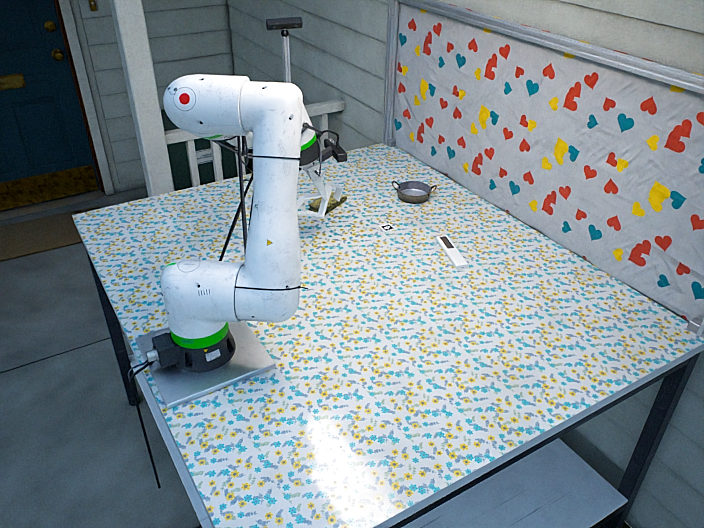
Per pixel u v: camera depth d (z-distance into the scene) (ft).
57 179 13.063
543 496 6.350
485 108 6.750
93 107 12.449
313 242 6.354
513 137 6.523
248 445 4.159
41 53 11.750
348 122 9.792
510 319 5.324
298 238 4.378
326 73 9.970
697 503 5.994
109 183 13.399
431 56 7.285
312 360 4.867
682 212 5.090
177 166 12.628
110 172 13.337
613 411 6.597
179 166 12.651
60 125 12.603
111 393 8.546
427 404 4.487
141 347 4.902
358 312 5.385
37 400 8.423
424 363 4.851
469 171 7.301
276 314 4.350
